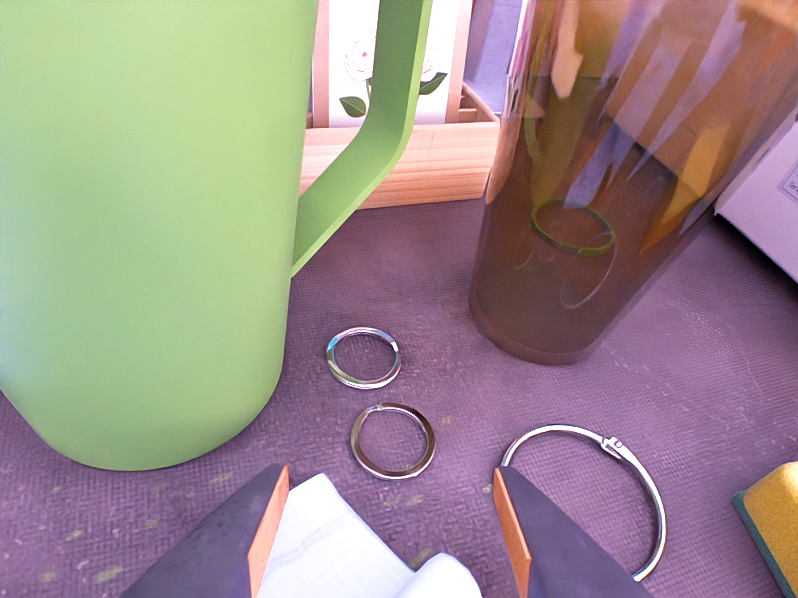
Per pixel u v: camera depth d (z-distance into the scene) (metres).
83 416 0.144
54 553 0.154
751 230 0.310
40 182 0.087
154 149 0.092
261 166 0.116
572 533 0.135
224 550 0.127
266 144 0.113
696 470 0.208
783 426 0.231
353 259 0.267
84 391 0.134
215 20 0.084
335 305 0.243
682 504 0.196
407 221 0.296
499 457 0.199
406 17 0.170
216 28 0.085
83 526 0.160
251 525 0.137
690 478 0.205
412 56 0.176
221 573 0.119
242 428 0.188
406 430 0.202
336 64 0.261
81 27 0.073
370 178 0.202
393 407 0.205
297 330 0.229
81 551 0.155
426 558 0.169
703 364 0.251
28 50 0.072
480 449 0.201
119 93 0.082
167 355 0.133
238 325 0.145
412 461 0.193
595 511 0.189
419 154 0.283
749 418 0.231
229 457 0.184
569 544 0.130
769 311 0.288
